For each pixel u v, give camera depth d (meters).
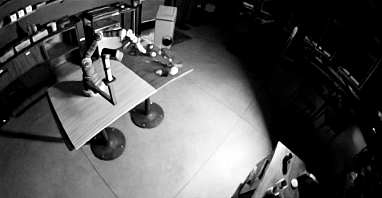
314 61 3.599
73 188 1.108
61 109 0.834
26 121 1.335
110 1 2.031
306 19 3.186
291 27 3.618
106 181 1.265
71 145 0.719
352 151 2.165
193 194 1.369
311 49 3.154
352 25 2.134
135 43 0.902
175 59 1.426
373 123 2.602
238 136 1.917
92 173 1.272
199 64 2.778
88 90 0.927
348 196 0.597
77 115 0.841
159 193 1.317
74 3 1.538
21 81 1.152
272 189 0.937
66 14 1.551
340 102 1.810
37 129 1.339
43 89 1.541
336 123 1.881
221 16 4.750
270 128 2.111
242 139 1.897
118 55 0.613
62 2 1.359
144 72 1.228
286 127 2.193
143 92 1.074
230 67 2.935
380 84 2.107
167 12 2.414
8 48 0.879
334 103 1.660
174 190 1.364
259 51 3.891
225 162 1.654
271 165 1.108
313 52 3.246
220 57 3.114
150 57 1.380
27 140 1.197
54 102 0.850
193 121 1.940
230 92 2.438
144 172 1.422
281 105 2.526
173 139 1.728
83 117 0.844
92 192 1.152
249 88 2.621
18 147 1.085
